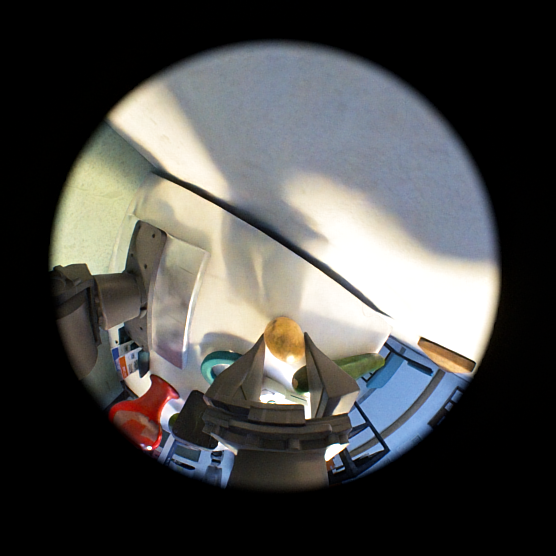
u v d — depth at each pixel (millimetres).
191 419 65
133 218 96
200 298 124
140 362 86
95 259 68
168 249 105
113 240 100
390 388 802
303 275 133
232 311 128
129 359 74
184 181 133
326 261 138
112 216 81
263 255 129
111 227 87
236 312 128
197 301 124
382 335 151
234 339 129
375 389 1005
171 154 62
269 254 129
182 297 108
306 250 148
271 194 72
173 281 107
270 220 122
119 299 56
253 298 129
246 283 128
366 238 54
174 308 108
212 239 123
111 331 100
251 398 57
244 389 52
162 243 100
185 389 122
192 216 120
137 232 90
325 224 70
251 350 87
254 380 69
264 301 130
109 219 77
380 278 79
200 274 112
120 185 70
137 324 92
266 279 130
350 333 143
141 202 108
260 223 154
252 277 128
